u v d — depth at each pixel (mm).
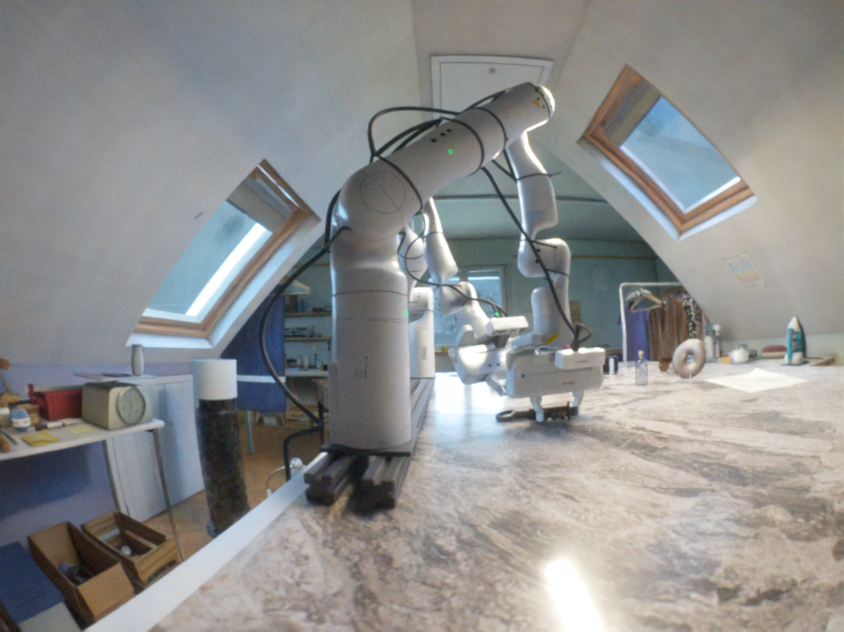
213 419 1293
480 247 4478
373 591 140
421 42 1265
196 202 1069
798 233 777
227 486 1271
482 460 370
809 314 904
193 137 842
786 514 92
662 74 926
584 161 1889
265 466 2327
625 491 229
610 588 115
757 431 250
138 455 1205
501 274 4431
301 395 4419
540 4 956
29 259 493
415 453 410
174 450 1507
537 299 560
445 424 570
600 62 1148
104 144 559
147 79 537
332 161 1608
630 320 3678
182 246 1160
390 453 315
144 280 1072
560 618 103
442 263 799
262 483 1981
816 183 540
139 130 640
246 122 986
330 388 345
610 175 1790
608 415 515
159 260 1087
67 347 815
